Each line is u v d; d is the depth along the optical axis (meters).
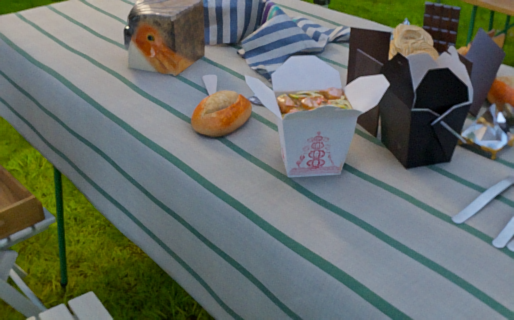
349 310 0.627
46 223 1.263
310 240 0.694
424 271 0.643
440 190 0.781
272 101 0.799
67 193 2.141
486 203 0.749
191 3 1.148
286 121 0.768
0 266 1.219
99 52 1.267
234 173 0.829
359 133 0.925
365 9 3.900
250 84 0.782
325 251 0.675
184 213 0.869
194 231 0.864
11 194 1.339
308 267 0.674
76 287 1.695
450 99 0.786
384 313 0.598
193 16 1.154
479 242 0.682
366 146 0.889
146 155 0.921
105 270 1.761
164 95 1.067
